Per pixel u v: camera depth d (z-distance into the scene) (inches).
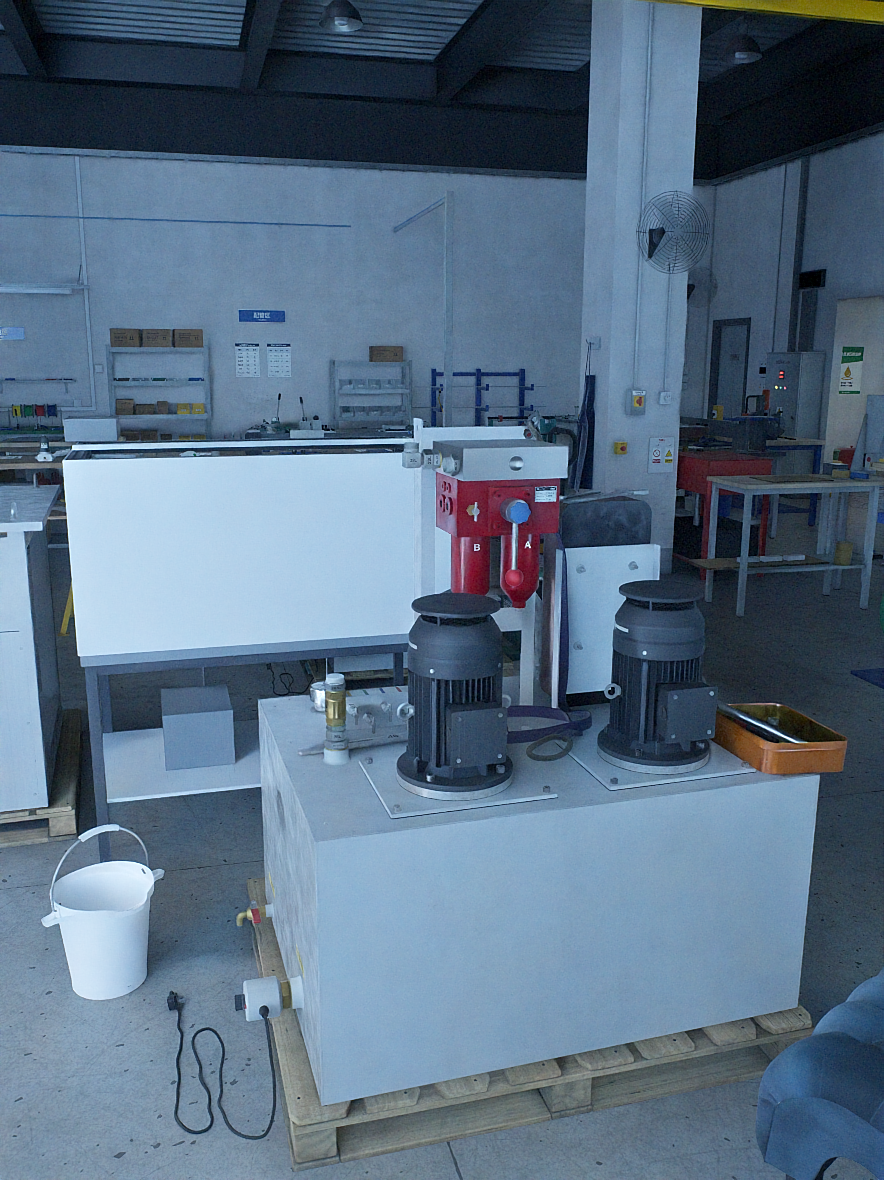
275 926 103.66
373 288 513.80
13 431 457.72
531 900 81.22
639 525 100.53
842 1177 78.70
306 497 122.13
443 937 79.59
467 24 431.80
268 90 472.75
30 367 483.21
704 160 540.82
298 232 499.20
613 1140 82.52
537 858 80.53
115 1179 78.36
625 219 278.66
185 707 135.88
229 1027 96.50
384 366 523.73
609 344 286.16
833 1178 78.61
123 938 99.54
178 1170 79.28
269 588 123.30
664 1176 78.84
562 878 81.62
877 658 218.11
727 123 531.10
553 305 538.22
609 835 82.04
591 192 292.82
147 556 118.50
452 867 78.46
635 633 85.43
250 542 121.46
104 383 492.79
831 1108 64.26
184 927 113.60
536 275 532.51
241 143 484.10
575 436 208.22
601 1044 86.45
